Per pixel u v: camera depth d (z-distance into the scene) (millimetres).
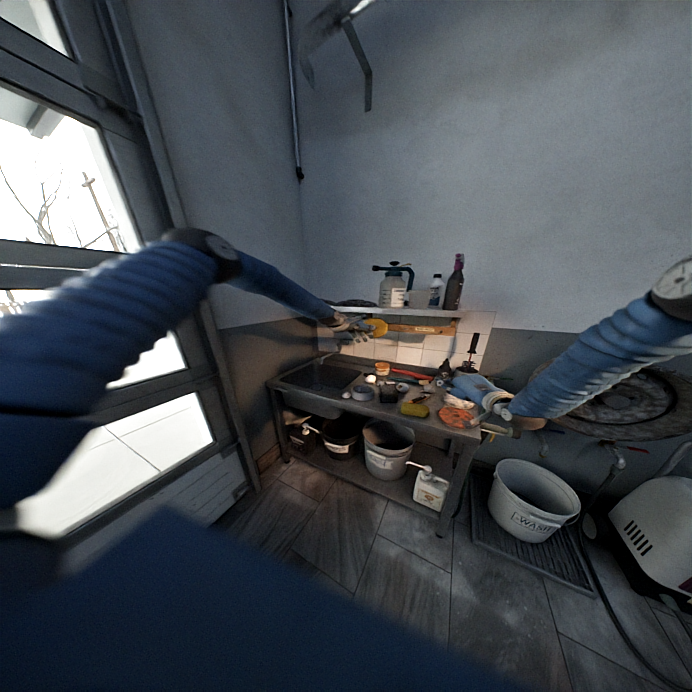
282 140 1035
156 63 621
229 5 746
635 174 673
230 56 779
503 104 742
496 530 1050
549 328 917
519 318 952
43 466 143
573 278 825
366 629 86
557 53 656
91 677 75
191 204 764
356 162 1014
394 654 80
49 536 127
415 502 1058
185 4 650
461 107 791
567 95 676
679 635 732
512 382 1064
